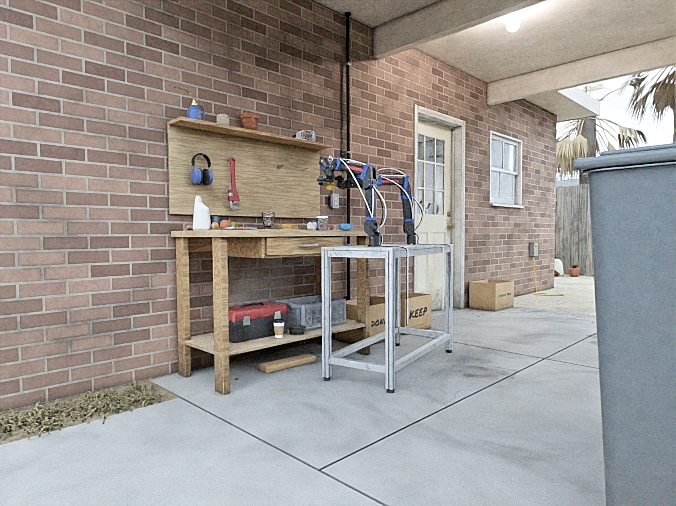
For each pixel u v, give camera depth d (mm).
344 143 3757
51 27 2279
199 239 2813
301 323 2926
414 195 4435
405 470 1628
